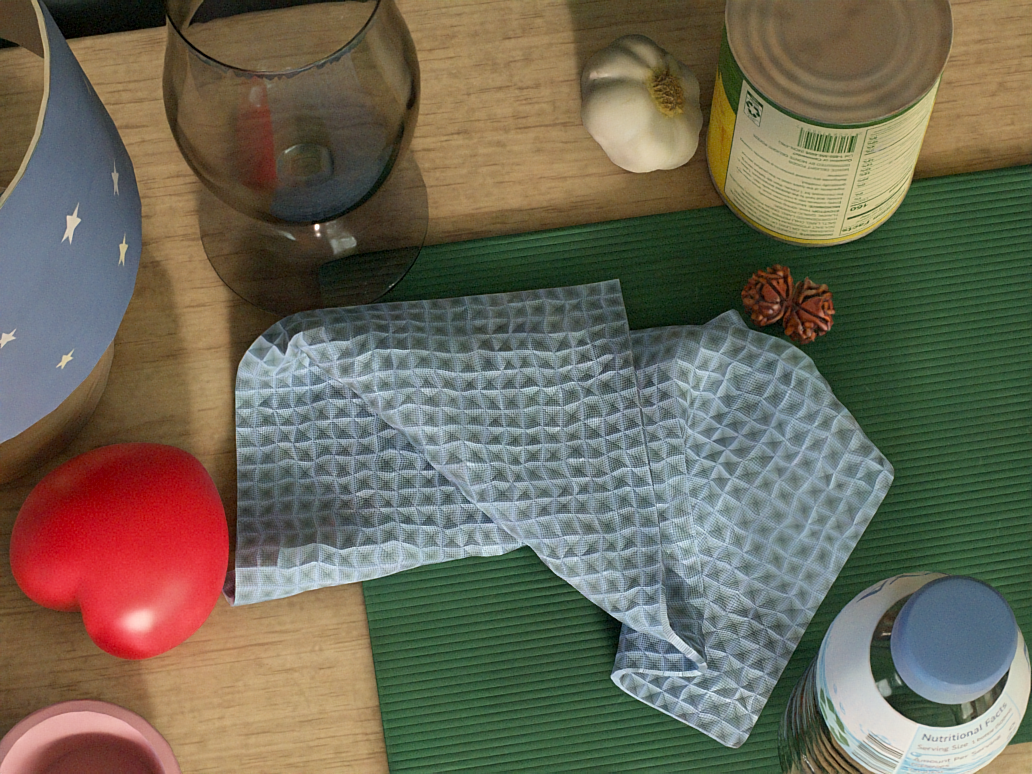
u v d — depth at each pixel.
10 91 1.071
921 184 1.057
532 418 1.015
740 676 1.002
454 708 1.005
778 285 1.024
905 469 1.028
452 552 1.010
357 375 1.015
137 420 1.037
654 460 1.003
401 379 1.014
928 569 1.018
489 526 1.012
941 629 0.800
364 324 1.023
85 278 0.880
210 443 1.035
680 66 1.049
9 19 0.923
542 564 1.019
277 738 1.006
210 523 0.986
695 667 0.994
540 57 1.075
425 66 1.074
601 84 1.031
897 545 1.021
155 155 1.064
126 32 1.078
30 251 0.832
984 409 1.034
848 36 0.967
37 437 1.013
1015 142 1.066
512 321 1.033
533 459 1.008
